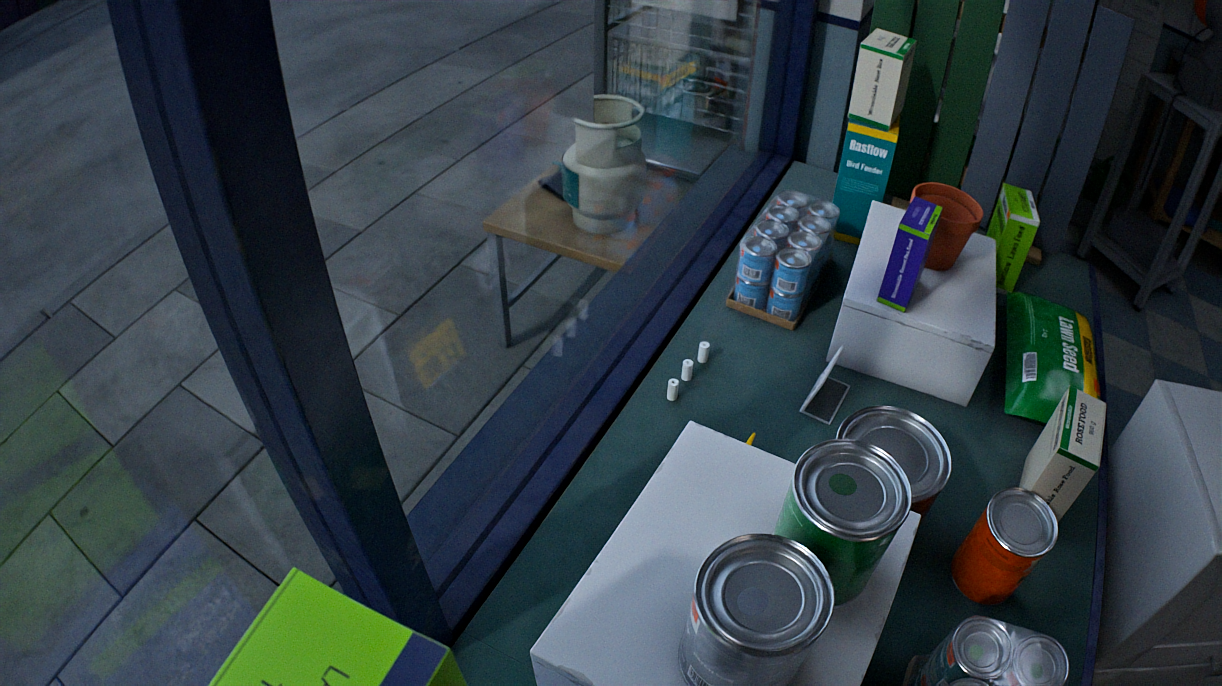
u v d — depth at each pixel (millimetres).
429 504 1016
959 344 1048
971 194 1462
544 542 933
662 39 2134
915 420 884
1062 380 1046
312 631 321
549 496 978
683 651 532
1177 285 2443
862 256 1180
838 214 1300
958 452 1045
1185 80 1806
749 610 472
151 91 322
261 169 364
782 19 1485
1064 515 945
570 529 949
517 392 1183
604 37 2176
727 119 2516
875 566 559
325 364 475
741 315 1275
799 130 1690
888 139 1272
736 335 1236
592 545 931
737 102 2693
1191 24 2275
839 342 1154
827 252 1353
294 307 429
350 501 552
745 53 2067
